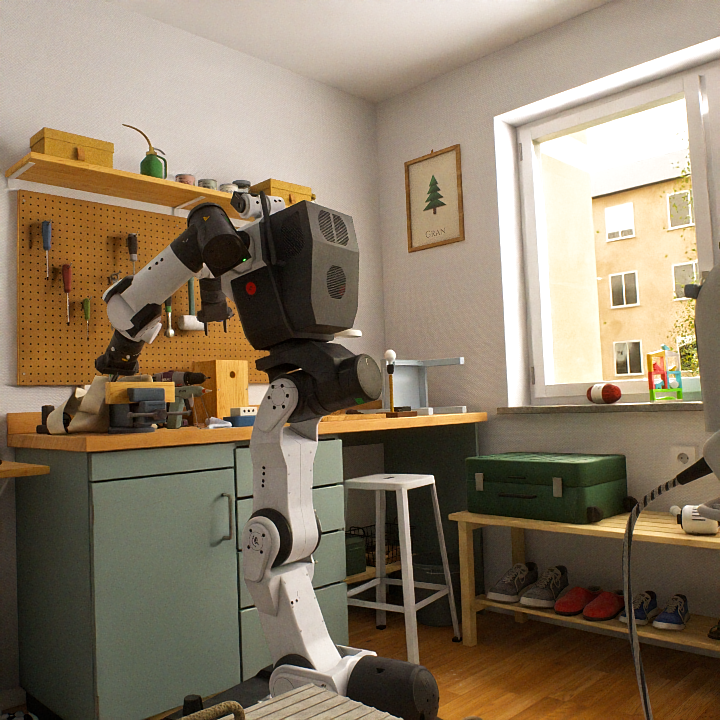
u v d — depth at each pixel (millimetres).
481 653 2585
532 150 3191
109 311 1673
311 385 1658
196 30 2881
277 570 1729
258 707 838
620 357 2912
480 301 3187
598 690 2209
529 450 2992
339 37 2986
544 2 2761
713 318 577
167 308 2648
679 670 2333
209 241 1537
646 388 2796
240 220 3012
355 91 3523
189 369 2757
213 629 2079
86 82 2560
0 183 2323
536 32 2994
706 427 583
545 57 2969
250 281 1687
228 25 2853
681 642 2167
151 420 1941
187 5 2694
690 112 2688
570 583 2842
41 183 2420
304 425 1823
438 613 2906
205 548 2081
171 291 1633
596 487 2449
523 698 2177
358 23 2878
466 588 2678
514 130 3270
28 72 2411
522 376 3164
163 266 1598
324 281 1660
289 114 3251
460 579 2700
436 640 2746
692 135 2682
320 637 1709
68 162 2249
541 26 2945
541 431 2953
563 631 2786
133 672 1894
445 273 3333
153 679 1933
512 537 2956
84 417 2061
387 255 3601
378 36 2989
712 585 2452
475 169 3220
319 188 3352
